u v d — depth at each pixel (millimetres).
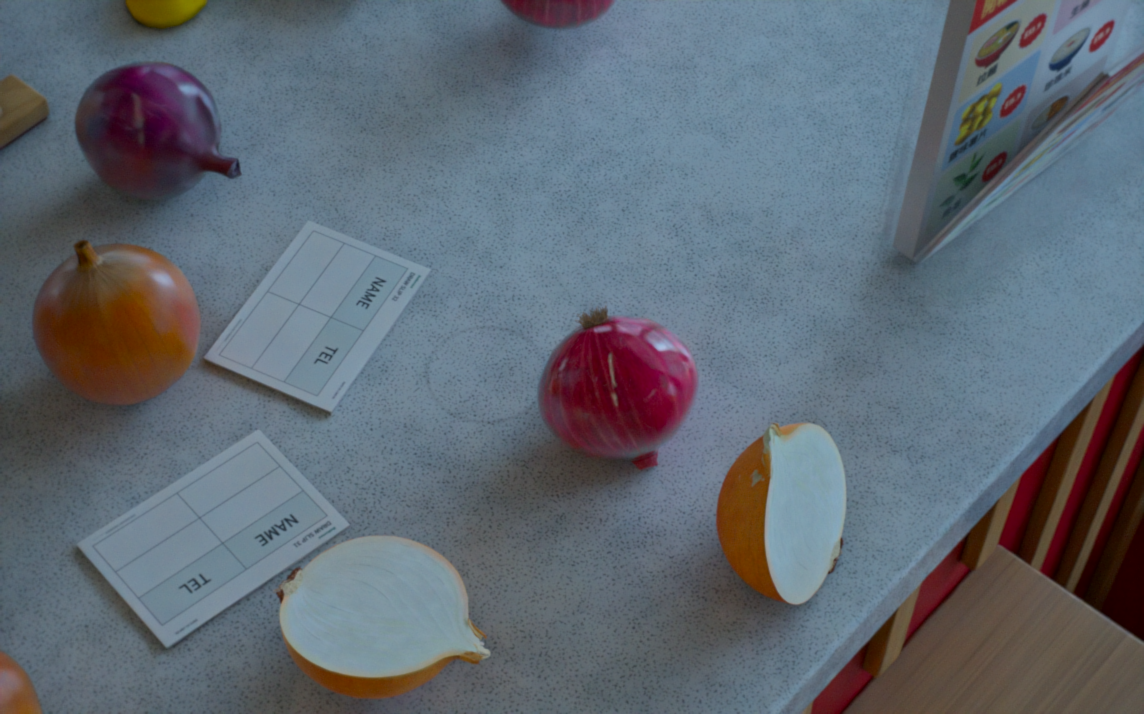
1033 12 1076
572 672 1018
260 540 1053
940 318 1153
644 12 1286
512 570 1051
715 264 1171
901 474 1092
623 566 1054
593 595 1043
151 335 1051
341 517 1063
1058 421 1135
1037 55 1114
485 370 1123
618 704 1009
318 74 1246
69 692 1005
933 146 1103
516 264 1166
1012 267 1176
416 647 970
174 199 1186
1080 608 1368
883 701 1323
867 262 1175
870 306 1156
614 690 1013
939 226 1168
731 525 1006
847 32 1281
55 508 1064
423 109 1233
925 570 1088
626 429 1041
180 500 1066
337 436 1095
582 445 1054
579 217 1188
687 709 1008
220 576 1041
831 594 1048
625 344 1043
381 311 1141
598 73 1254
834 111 1242
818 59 1266
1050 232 1192
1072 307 1160
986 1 1028
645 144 1222
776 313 1152
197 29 1265
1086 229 1194
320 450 1089
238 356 1120
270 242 1170
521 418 1105
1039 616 1363
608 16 1283
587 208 1192
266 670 1014
